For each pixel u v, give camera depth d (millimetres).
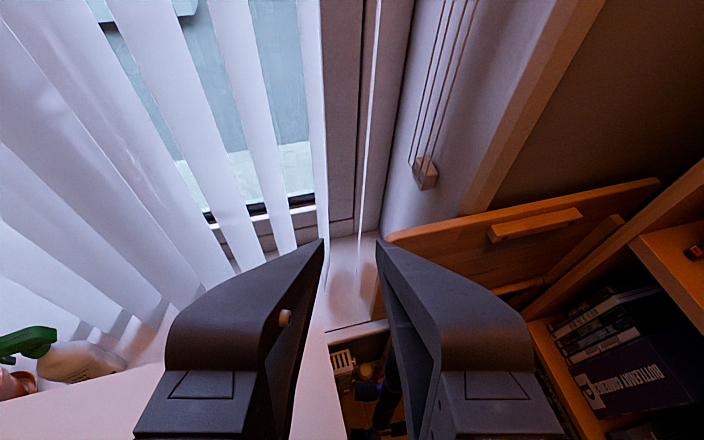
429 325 75
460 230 494
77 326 723
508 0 320
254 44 404
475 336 69
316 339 440
